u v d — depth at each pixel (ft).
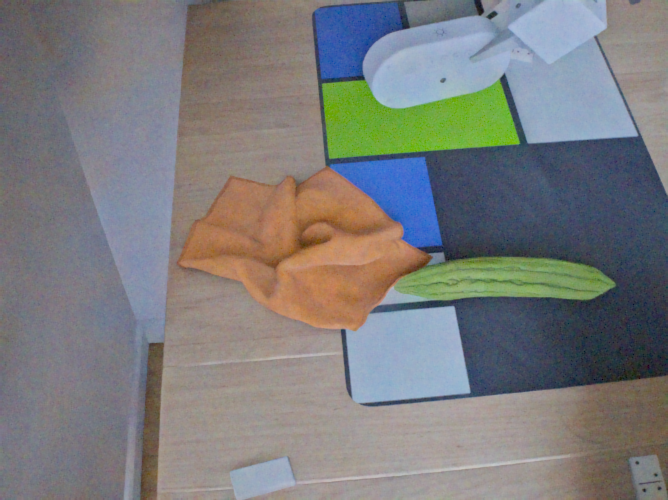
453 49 3.011
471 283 2.520
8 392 3.099
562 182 2.894
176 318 2.621
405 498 2.220
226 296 2.666
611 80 3.221
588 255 2.691
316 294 2.627
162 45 3.895
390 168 2.971
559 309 2.566
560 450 2.280
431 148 3.024
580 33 2.696
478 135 3.055
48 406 3.542
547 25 2.698
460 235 2.768
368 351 2.508
